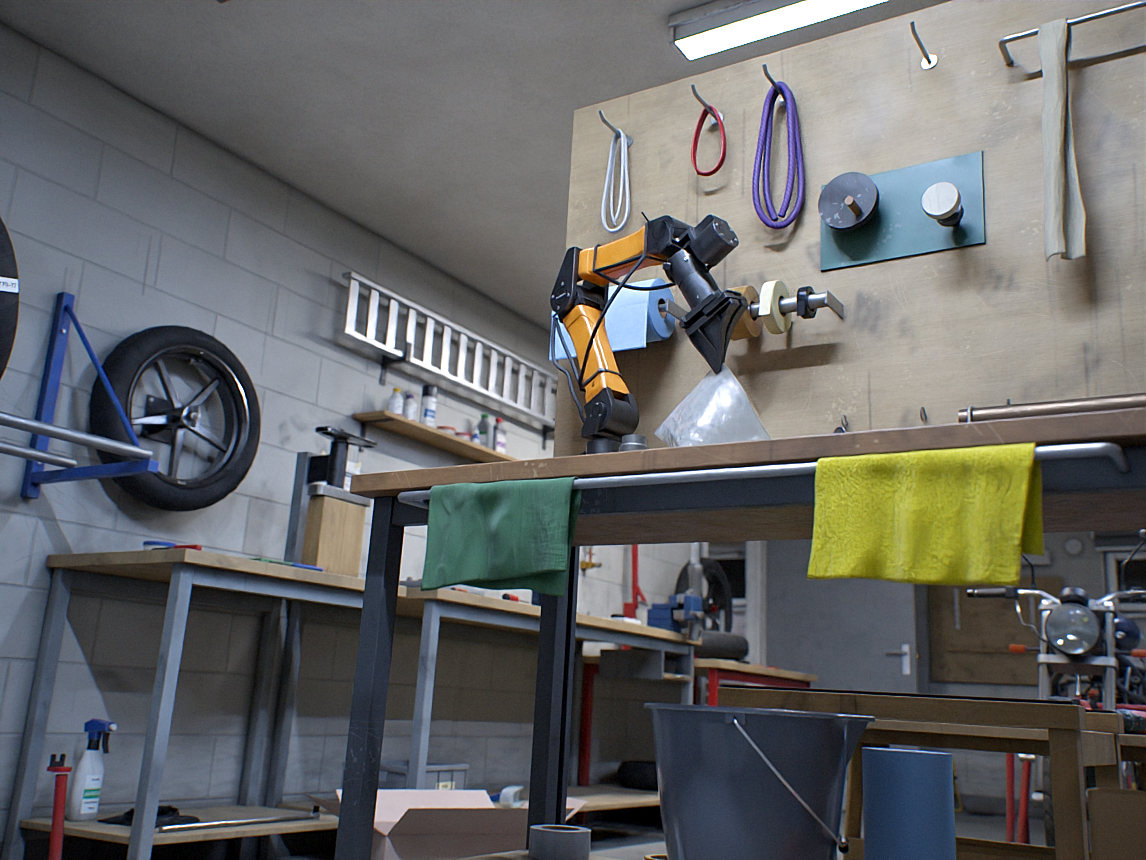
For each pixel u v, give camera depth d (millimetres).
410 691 4486
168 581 3463
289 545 3673
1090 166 1919
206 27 3220
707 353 1802
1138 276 1834
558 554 1507
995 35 2071
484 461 4988
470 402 5000
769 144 2227
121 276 3516
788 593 7634
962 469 1251
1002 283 1948
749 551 7890
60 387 3304
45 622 3179
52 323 3302
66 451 3302
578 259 2017
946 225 1981
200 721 3617
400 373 4606
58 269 3335
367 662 1768
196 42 3297
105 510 3392
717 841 1491
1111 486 1261
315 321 4216
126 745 3385
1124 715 2608
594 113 2544
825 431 2052
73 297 3331
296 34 3225
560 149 3781
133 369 3350
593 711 5656
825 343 2096
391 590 1808
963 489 1248
